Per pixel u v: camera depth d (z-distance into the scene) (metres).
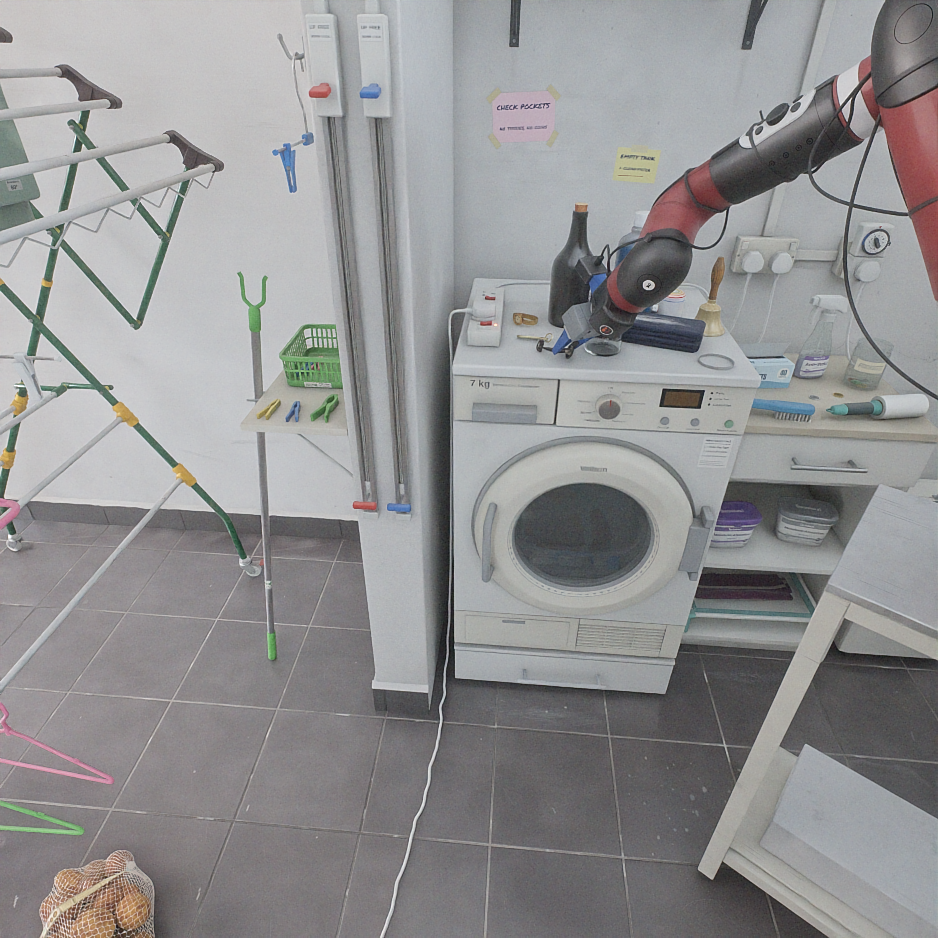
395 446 1.210
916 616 0.827
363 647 1.884
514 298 1.553
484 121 1.518
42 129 1.613
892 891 1.120
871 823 1.219
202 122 1.572
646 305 1.002
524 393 1.254
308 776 1.548
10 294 1.638
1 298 1.888
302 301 1.813
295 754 1.596
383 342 1.110
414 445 1.226
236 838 1.425
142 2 1.443
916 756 1.605
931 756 1.605
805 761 1.325
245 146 1.595
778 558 1.696
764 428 1.414
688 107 1.466
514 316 1.401
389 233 0.987
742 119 1.470
